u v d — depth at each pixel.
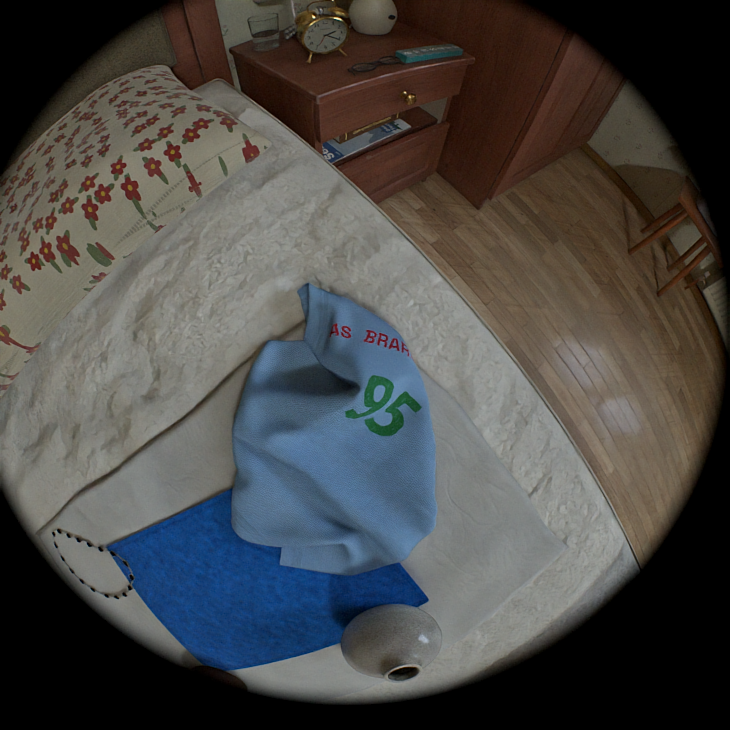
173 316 0.407
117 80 0.352
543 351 0.944
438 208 1.081
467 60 0.572
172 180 0.340
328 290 0.419
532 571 0.308
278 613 0.293
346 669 0.265
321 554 0.319
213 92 0.557
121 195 0.310
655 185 0.968
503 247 1.044
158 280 0.423
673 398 0.890
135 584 0.288
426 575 0.316
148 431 0.364
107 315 0.407
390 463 0.349
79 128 0.320
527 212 1.094
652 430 0.857
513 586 0.303
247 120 0.518
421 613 0.257
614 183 1.197
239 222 0.448
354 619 0.265
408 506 0.332
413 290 0.422
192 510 0.331
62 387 0.374
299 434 0.345
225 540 0.322
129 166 0.304
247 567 0.313
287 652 0.271
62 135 0.316
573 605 0.284
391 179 0.929
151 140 0.311
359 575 0.314
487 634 0.283
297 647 0.275
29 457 0.334
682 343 0.960
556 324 0.970
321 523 0.322
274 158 0.485
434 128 0.815
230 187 0.468
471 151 0.914
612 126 0.984
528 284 1.008
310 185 0.468
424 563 0.321
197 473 0.348
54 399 0.368
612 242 1.081
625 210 1.147
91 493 0.327
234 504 0.323
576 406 0.894
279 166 0.479
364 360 0.343
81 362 0.385
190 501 0.338
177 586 0.296
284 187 0.466
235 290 0.419
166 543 0.315
